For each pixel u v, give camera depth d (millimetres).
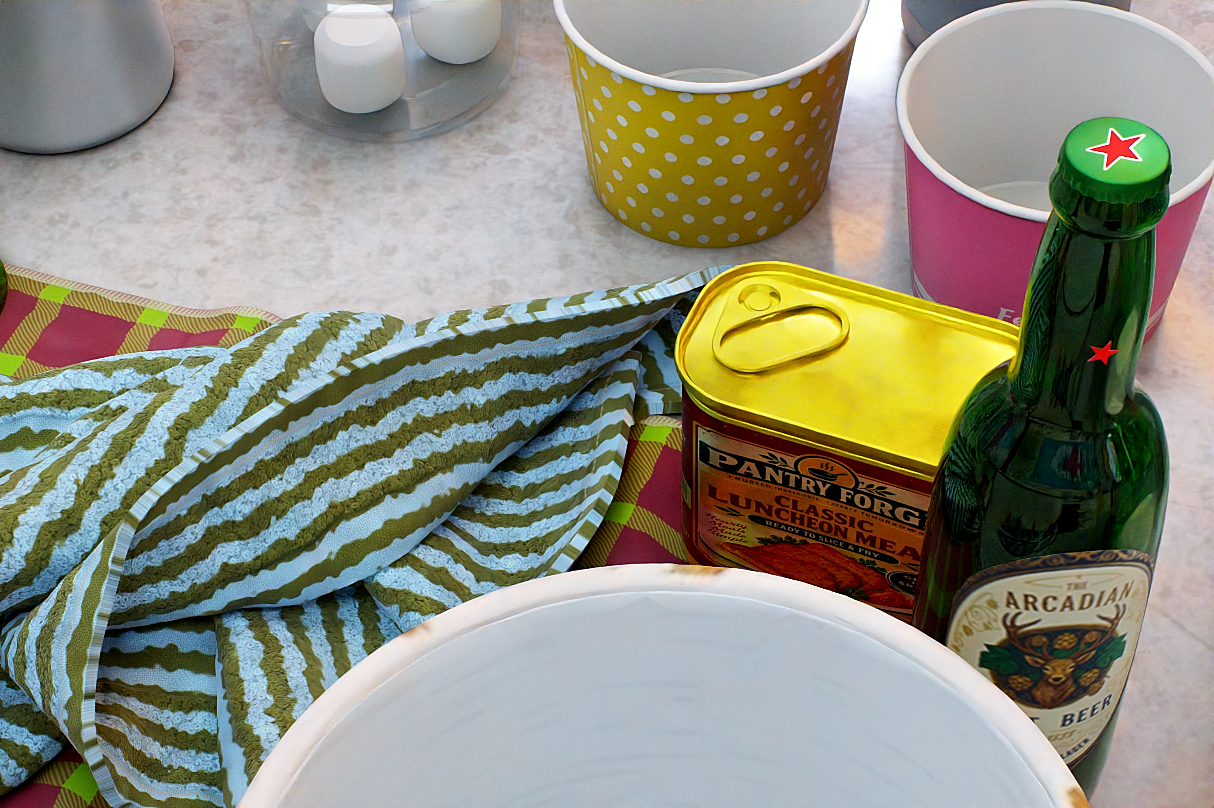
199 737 706
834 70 809
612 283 840
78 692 664
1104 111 832
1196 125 800
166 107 904
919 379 697
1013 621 618
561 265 847
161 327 830
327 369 745
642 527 759
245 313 822
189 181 877
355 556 715
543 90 906
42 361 820
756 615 566
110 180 879
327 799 551
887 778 582
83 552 690
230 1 943
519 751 594
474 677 568
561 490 760
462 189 872
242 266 849
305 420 704
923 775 571
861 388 695
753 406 691
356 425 718
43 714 704
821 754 591
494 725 583
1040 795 530
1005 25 814
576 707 589
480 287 840
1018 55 823
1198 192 762
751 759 602
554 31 928
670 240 851
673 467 776
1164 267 783
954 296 797
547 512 757
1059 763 530
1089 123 551
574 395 768
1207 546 761
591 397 779
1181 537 764
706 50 895
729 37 890
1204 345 817
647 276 842
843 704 574
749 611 566
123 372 785
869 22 928
